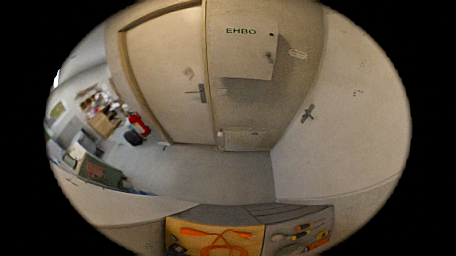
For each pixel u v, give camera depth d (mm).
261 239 137
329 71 334
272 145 1382
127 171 1045
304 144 684
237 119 973
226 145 1221
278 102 771
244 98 768
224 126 1070
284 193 758
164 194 898
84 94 708
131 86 625
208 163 1334
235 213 469
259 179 1137
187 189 1008
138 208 201
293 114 866
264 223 239
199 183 1092
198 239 140
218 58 399
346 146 290
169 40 382
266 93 711
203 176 1175
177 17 194
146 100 868
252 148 1265
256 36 273
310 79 539
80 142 543
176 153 1439
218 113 919
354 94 219
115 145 1420
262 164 1315
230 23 212
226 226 220
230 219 332
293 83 603
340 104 333
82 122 830
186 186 1041
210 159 1386
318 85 482
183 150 1491
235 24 217
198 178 1148
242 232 179
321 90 467
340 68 239
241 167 1290
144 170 1133
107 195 140
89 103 981
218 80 645
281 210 424
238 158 1404
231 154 1457
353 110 248
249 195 966
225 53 373
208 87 688
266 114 896
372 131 137
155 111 1011
